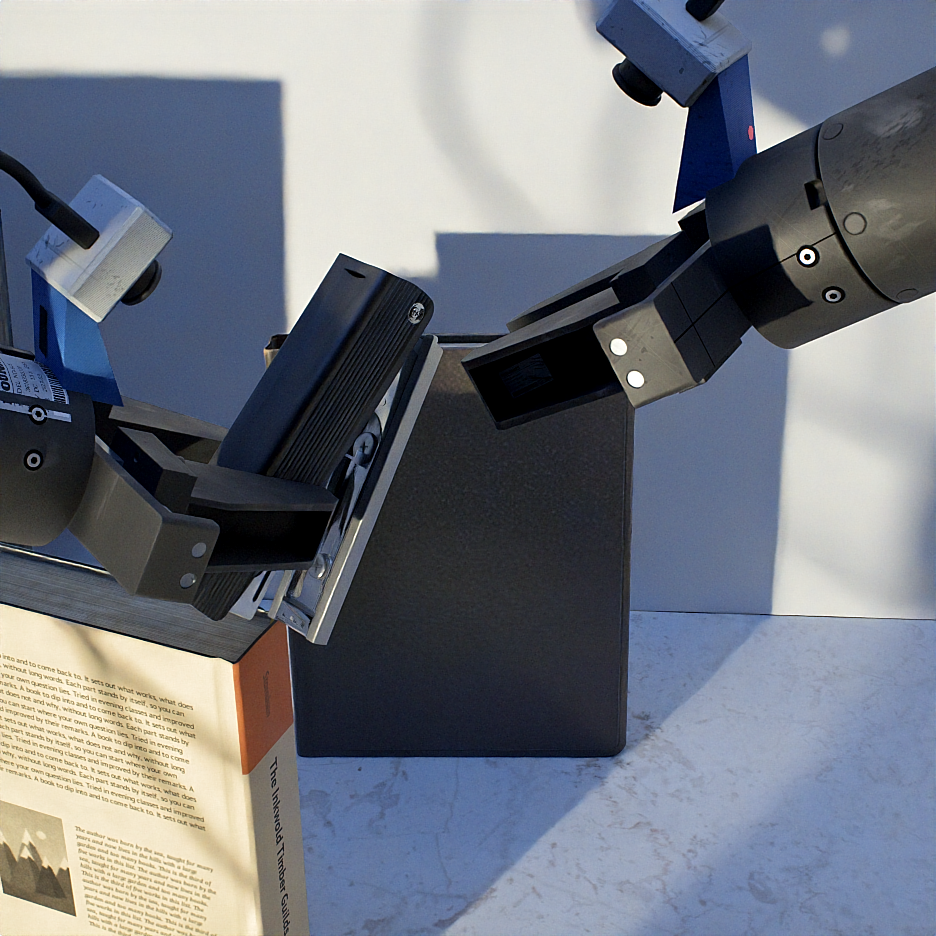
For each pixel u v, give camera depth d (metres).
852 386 1.084
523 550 0.987
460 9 0.999
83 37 1.023
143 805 0.802
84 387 0.620
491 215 1.053
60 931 0.863
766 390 1.090
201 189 1.059
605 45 1.002
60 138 1.051
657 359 0.541
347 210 1.058
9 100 1.043
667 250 0.577
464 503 0.974
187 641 0.764
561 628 1.009
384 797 1.024
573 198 1.044
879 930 0.934
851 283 0.562
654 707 1.087
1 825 0.846
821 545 1.135
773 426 1.100
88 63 1.030
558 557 0.988
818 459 1.108
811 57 0.997
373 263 1.072
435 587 0.999
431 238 1.062
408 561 0.992
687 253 0.587
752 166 0.577
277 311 1.091
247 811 0.778
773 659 1.123
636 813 1.010
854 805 1.012
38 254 0.619
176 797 0.791
